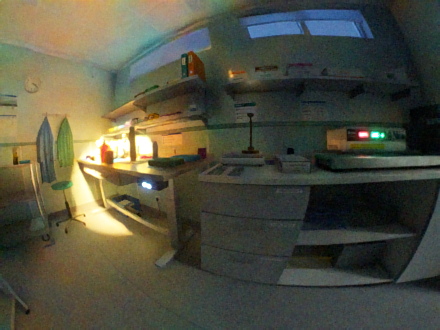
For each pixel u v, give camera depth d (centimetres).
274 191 47.2
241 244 55.1
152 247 106.5
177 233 99.0
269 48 85.7
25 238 47.4
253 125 105.2
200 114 106.1
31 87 80.4
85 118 172.0
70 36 87.8
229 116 116.5
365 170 25.9
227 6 88.1
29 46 58.4
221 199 60.3
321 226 44.9
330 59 54.5
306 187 39.2
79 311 24.8
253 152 85.3
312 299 25.4
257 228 51.0
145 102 152.6
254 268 50.5
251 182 50.8
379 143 25.5
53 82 110.3
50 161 115.6
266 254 47.6
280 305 32.0
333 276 26.9
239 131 113.0
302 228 51.0
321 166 50.5
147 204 185.4
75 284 41.8
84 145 173.3
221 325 30.1
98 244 95.0
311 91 72.8
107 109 210.6
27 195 68.1
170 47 146.2
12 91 58.3
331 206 58.1
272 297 39.5
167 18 109.6
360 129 34.2
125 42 141.6
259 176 51.4
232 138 116.9
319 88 64.7
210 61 119.4
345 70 38.9
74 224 116.6
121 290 51.1
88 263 66.4
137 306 41.4
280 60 82.9
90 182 180.7
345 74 39.7
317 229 43.9
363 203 40.3
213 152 127.5
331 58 53.6
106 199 174.7
